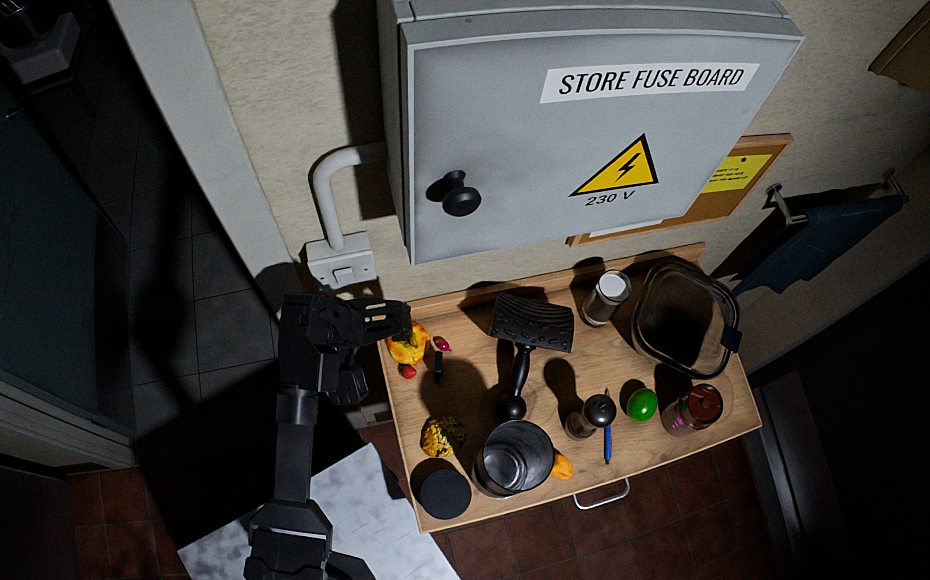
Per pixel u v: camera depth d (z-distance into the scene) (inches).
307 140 21.47
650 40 13.42
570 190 20.08
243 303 79.29
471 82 13.79
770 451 72.30
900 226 39.89
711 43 13.80
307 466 24.25
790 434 69.42
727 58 14.51
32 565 47.05
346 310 27.42
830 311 52.19
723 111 17.16
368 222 28.31
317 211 26.25
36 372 47.48
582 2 13.15
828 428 60.81
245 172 21.28
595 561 66.13
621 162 18.98
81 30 90.12
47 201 56.13
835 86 24.84
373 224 28.61
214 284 80.35
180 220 84.82
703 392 34.39
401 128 16.31
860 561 54.37
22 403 45.53
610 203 21.73
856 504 55.28
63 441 52.01
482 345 39.47
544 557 66.32
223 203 22.69
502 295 36.13
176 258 81.92
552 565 65.95
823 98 25.83
